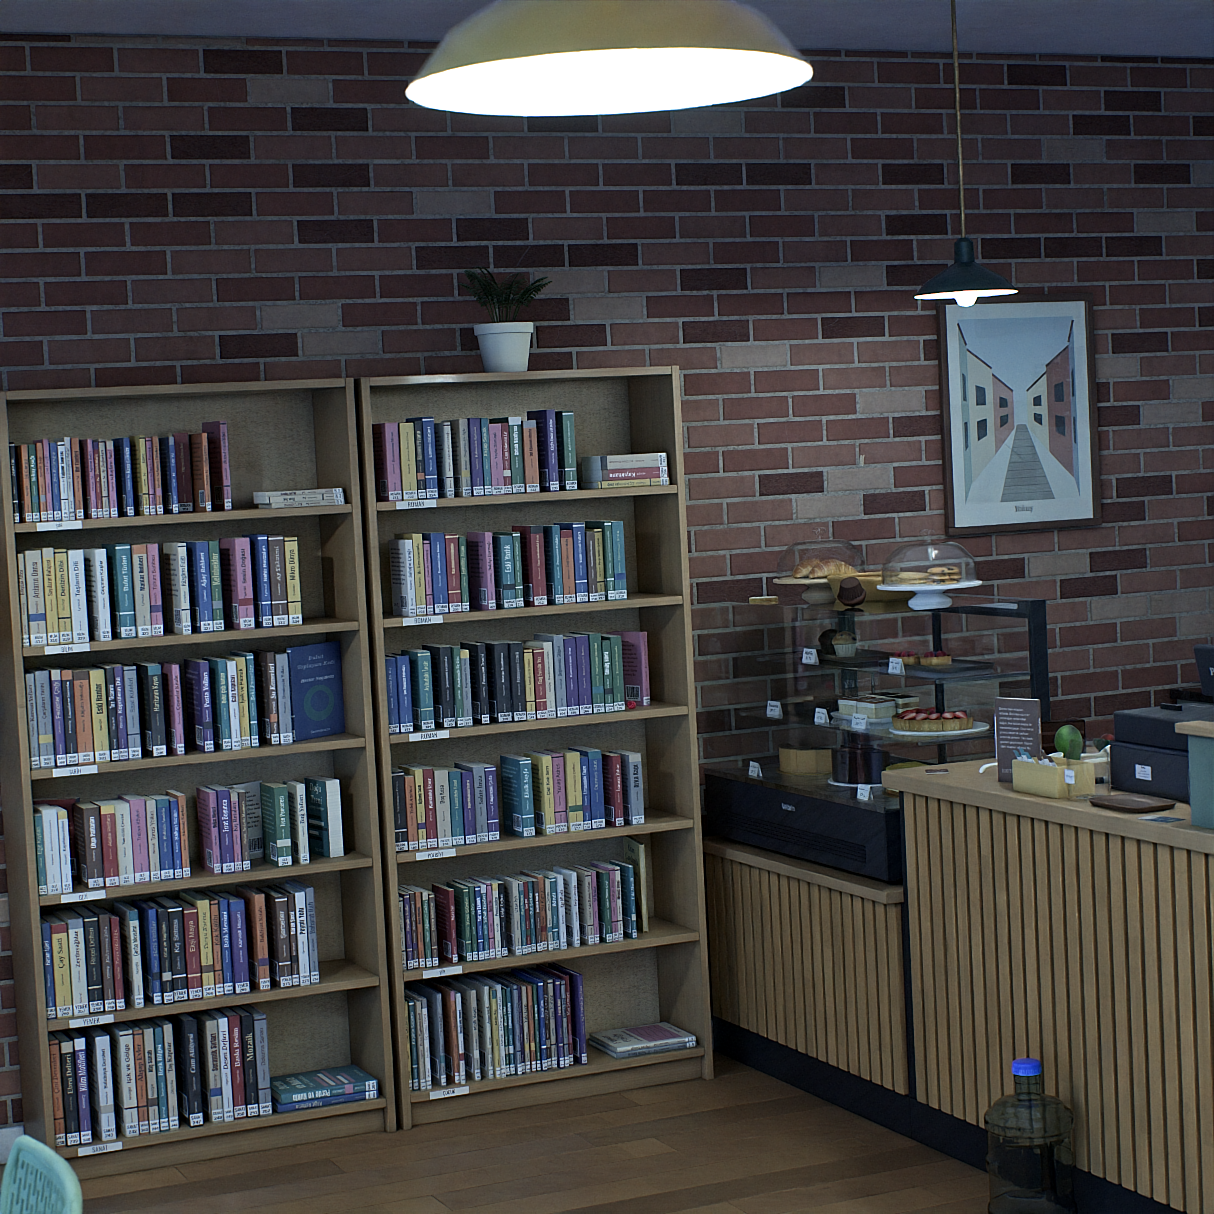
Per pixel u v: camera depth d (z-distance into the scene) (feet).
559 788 21.731
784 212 23.426
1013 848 18.335
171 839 20.353
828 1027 21.164
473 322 22.184
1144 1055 17.029
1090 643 25.000
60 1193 11.534
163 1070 20.346
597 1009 22.879
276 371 21.456
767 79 7.939
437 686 21.342
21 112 20.491
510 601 21.454
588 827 21.835
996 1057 18.754
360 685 20.900
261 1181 19.836
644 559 22.716
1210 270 25.442
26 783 19.724
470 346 22.178
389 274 21.854
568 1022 21.841
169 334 21.074
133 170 20.888
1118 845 17.124
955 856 19.087
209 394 20.912
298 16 20.451
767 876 22.009
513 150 22.280
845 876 20.746
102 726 20.056
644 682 22.240
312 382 20.578
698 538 23.170
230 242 21.251
